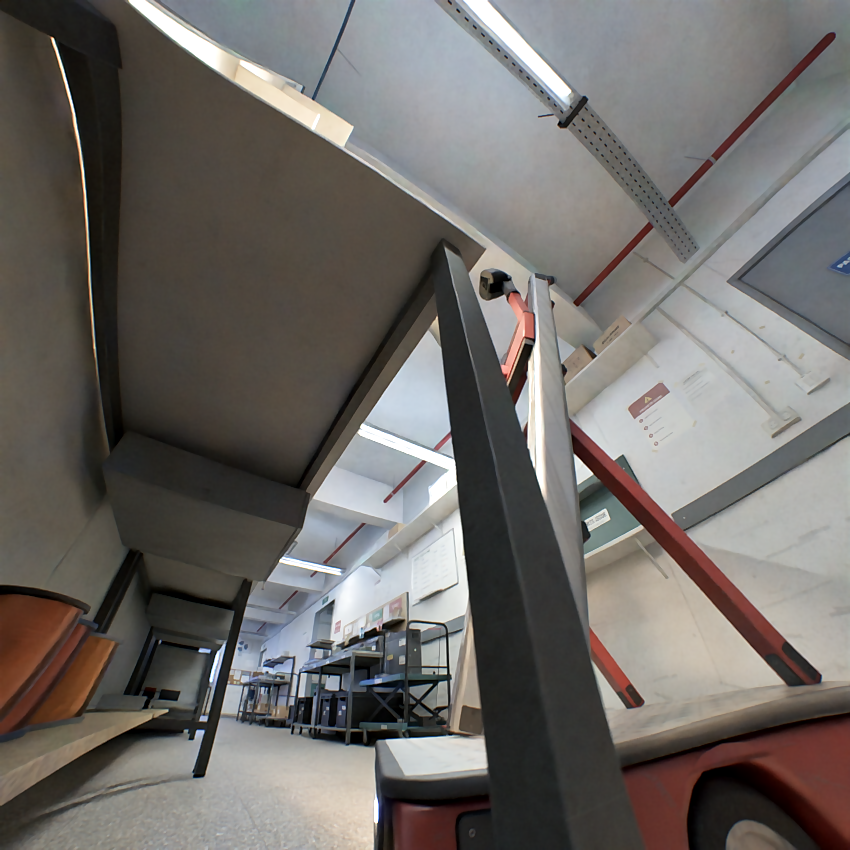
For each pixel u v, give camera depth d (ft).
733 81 5.921
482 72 5.883
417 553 12.779
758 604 3.978
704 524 5.099
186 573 5.252
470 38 5.449
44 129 1.198
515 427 0.791
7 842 2.319
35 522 2.089
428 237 1.845
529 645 0.413
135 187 1.464
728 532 4.725
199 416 2.681
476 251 1.919
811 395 4.301
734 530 4.658
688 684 4.262
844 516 3.528
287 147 1.456
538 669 0.387
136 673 6.826
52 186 1.308
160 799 2.505
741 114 6.327
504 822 0.319
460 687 1.861
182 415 2.657
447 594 10.298
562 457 1.725
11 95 1.090
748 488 4.655
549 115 5.899
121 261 1.720
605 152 5.351
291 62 5.486
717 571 1.378
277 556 3.417
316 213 1.701
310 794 2.681
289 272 1.919
